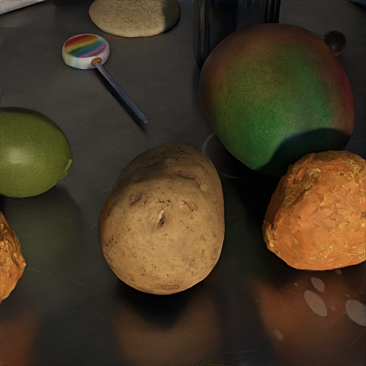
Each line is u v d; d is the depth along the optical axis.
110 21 0.691
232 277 0.508
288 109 0.511
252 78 0.523
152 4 0.708
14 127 0.514
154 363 0.463
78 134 0.601
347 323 0.483
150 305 0.493
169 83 0.644
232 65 0.536
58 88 0.640
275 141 0.512
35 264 0.514
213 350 0.470
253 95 0.520
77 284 0.503
